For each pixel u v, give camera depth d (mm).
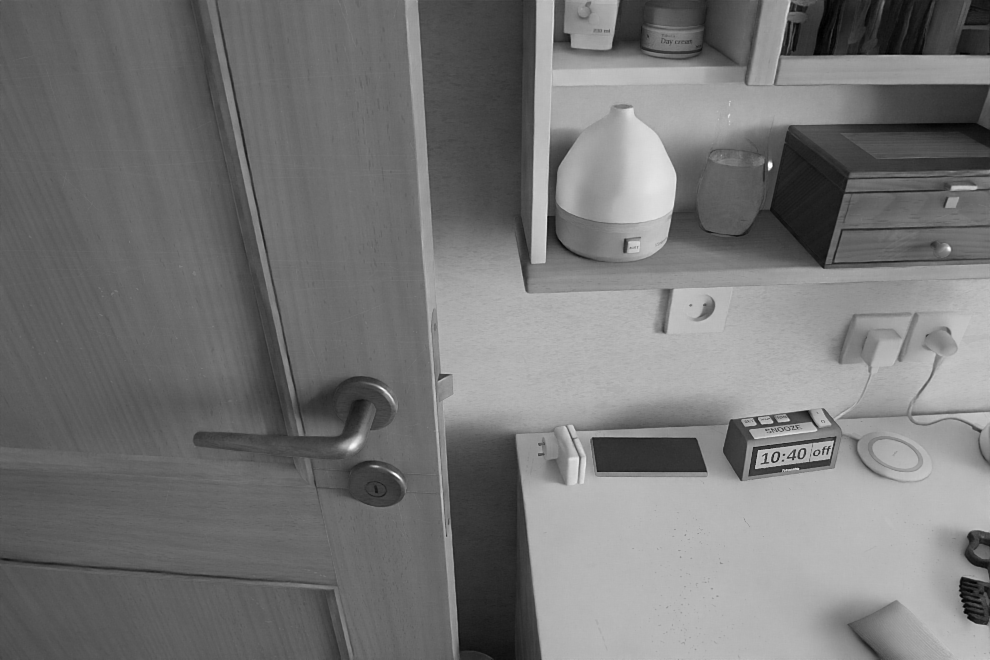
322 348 534
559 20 724
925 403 1056
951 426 1022
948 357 996
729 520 885
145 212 489
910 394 1044
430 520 632
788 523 878
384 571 679
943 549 837
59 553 710
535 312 934
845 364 997
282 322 523
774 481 939
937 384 1036
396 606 709
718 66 641
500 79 764
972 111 795
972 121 801
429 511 626
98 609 775
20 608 790
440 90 768
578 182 710
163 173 472
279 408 582
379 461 595
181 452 621
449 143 802
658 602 788
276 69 419
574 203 721
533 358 976
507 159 815
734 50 650
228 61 419
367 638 746
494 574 1236
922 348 985
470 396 1009
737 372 1006
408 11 400
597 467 954
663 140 801
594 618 773
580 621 770
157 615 771
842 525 873
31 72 439
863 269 735
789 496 916
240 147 446
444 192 835
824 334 975
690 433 1021
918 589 792
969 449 980
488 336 952
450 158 812
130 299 532
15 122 459
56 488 652
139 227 496
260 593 730
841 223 698
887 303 950
